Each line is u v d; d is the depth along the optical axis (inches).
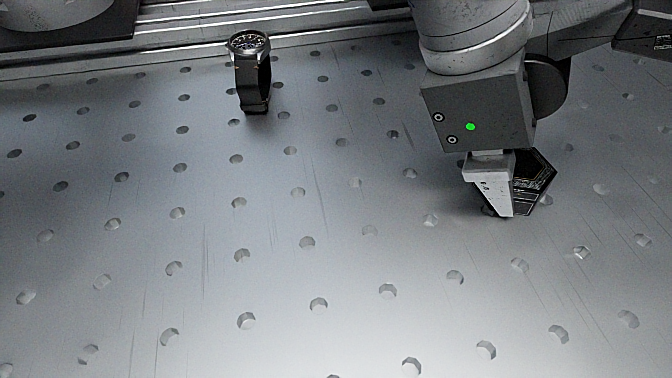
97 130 16.14
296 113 16.64
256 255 12.40
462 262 12.14
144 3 21.42
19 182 14.45
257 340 10.76
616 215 13.16
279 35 19.29
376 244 12.59
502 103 9.73
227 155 15.16
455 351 10.51
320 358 10.44
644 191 13.76
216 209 13.55
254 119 16.44
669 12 7.87
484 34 9.06
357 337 10.77
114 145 15.59
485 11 8.74
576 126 15.86
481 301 11.36
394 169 14.58
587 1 9.18
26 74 18.21
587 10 8.94
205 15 18.78
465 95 9.95
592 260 12.13
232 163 15.34
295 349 10.60
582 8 9.10
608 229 12.82
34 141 15.79
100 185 14.31
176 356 10.54
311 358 10.45
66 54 18.17
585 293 11.47
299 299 11.47
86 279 11.99
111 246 12.70
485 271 11.94
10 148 15.56
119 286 11.83
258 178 14.40
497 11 8.80
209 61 19.13
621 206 13.38
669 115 16.17
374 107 16.81
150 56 18.70
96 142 15.71
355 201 13.68
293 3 19.31
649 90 17.19
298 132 15.91
